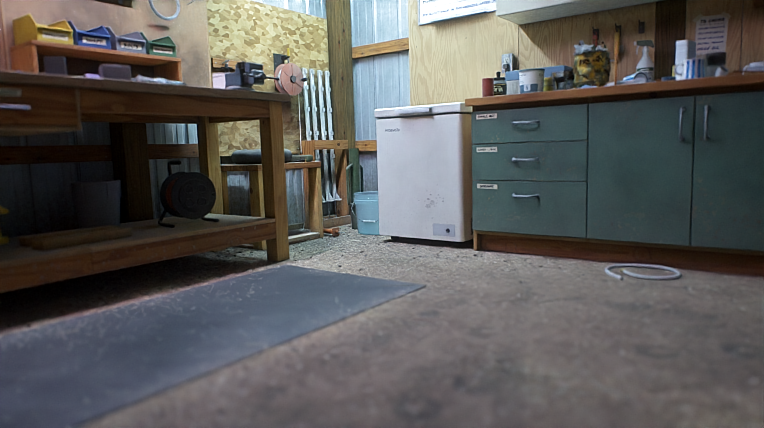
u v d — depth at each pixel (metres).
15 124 1.946
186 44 3.193
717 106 2.314
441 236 3.247
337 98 4.356
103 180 2.777
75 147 2.875
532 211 2.859
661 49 2.945
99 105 2.178
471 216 3.235
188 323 1.937
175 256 2.480
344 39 4.310
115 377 1.483
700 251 2.475
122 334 1.839
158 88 2.333
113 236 2.376
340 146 4.257
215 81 2.891
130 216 2.986
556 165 2.755
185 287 2.477
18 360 1.630
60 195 2.868
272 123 2.899
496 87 3.002
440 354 1.579
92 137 2.981
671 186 2.453
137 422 1.236
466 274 2.556
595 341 1.644
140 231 2.600
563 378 1.394
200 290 2.400
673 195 2.452
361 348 1.647
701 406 1.227
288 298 2.225
